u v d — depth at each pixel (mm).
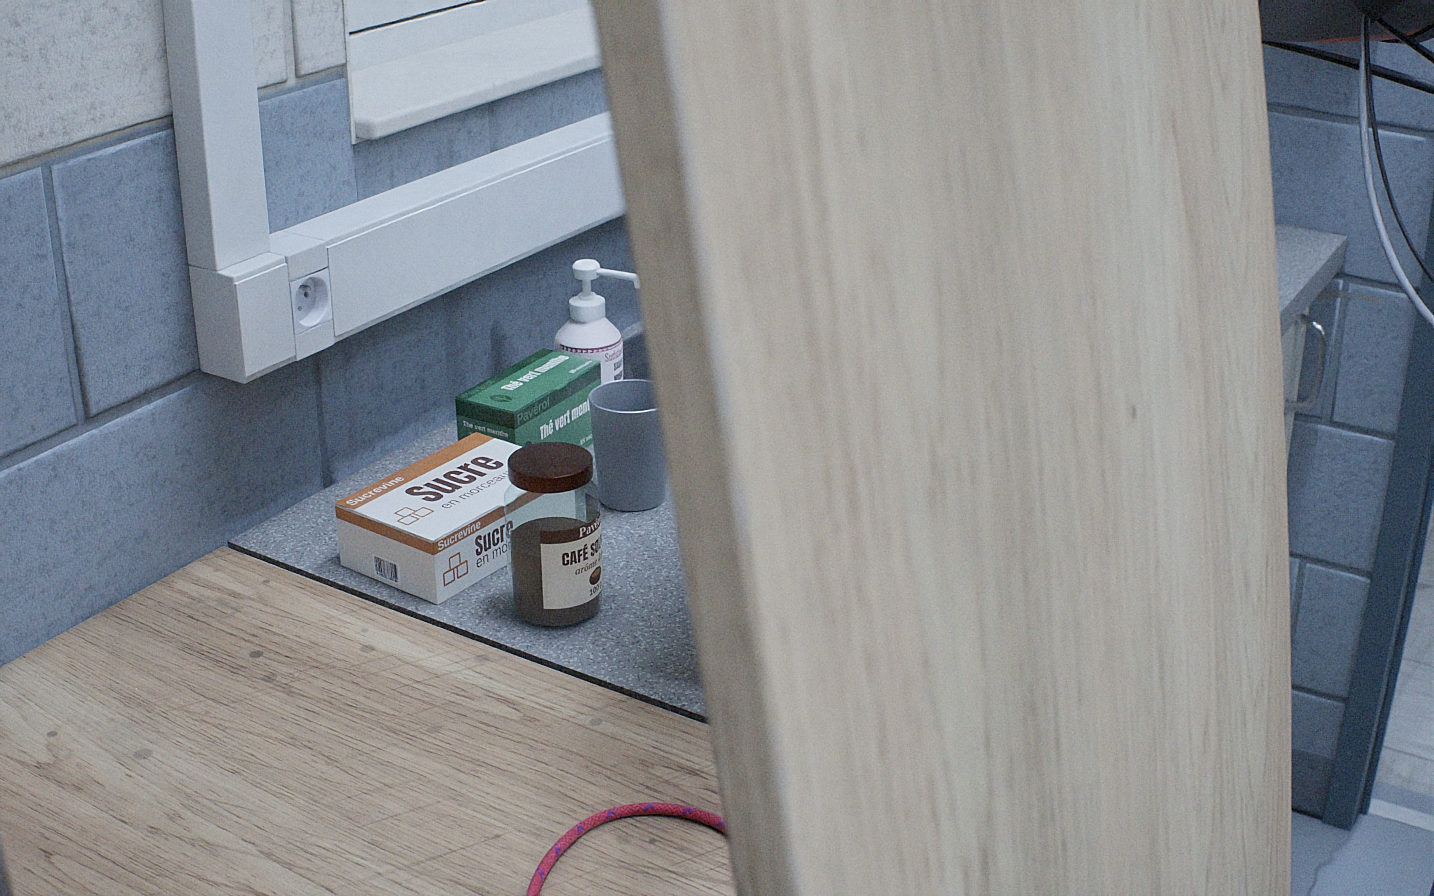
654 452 1477
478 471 1442
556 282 1776
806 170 430
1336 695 2442
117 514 1345
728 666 435
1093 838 627
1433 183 2117
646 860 1064
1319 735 2480
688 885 1041
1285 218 2248
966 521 517
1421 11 1031
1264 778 823
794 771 443
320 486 1543
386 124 1475
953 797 523
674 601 1358
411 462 1593
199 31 1258
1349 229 2203
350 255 1427
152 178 1299
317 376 1513
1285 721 848
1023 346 544
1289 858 882
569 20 1853
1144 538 649
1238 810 789
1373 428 2277
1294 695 2482
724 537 421
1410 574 2361
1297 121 2193
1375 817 2522
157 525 1384
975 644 528
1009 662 550
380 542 1371
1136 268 625
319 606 1353
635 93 390
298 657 1283
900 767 492
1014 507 546
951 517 508
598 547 1315
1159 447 657
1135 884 672
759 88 410
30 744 1174
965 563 518
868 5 451
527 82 1624
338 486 1548
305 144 1430
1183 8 658
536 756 1167
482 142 1626
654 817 1104
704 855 1068
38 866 1049
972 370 514
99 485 1322
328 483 1557
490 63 1660
